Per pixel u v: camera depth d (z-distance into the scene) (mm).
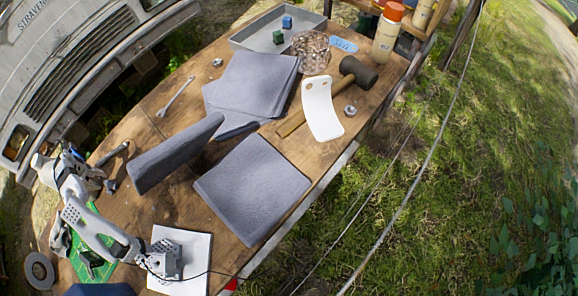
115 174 515
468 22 1220
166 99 614
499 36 2113
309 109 530
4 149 597
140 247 353
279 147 536
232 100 538
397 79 626
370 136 1510
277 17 761
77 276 383
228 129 536
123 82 1585
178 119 580
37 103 789
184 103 602
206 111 564
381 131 1525
